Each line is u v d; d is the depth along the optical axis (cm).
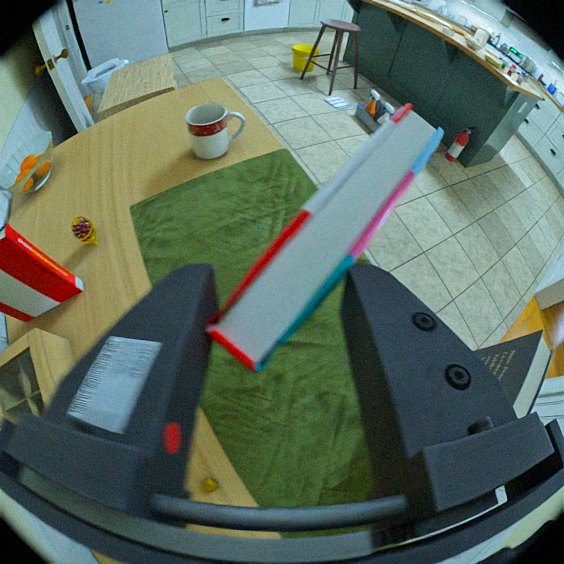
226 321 9.1
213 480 31.4
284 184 49.4
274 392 36.6
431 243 138.7
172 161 50.4
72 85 90.1
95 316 38.3
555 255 151.1
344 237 10.1
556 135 154.2
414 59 147.6
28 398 26.3
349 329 9.5
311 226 10.0
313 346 39.3
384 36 153.9
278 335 9.2
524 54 138.6
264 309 9.3
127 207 45.9
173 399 5.7
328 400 36.6
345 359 38.9
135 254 42.6
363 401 7.4
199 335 8.1
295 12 215.7
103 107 87.7
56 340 32.6
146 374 5.8
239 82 185.2
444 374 5.7
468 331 121.6
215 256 43.3
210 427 34.3
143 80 96.0
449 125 160.9
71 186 47.6
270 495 31.0
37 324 36.5
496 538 19.8
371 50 177.5
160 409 5.0
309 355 38.8
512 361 18.9
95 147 52.2
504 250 143.7
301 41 236.1
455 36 100.8
